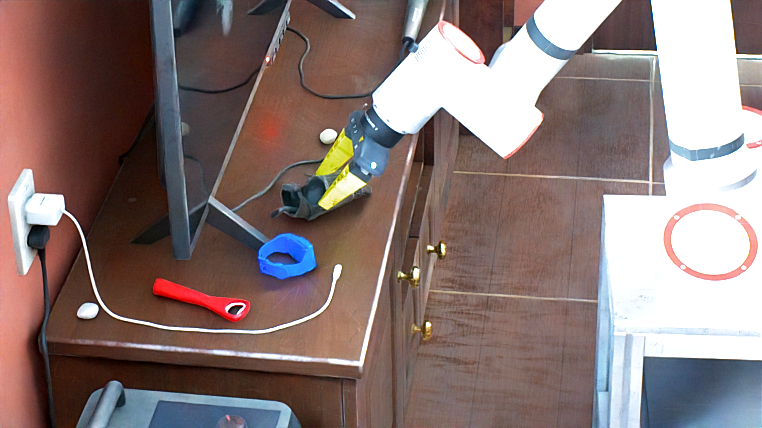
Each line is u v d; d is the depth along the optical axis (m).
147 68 2.960
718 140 2.290
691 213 2.330
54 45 2.466
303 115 2.836
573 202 3.599
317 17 3.129
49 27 2.440
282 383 2.342
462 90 2.438
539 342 3.214
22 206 2.330
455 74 2.436
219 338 2.347
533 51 2.487
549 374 3.134
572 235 3.498
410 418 3.059
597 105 3.924
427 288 3.176
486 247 3.485
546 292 3.343
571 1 2.433
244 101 2.700
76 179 2.597
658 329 2.453
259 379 2.348
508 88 2.456
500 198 3.631
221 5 2.513
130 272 2.494
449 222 3.570
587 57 4.116
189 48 2.338
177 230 2.381
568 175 3.687
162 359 2.349
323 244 2.518
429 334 2.926
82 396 2.429
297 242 2.460
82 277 2.492
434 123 3.157
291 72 2.962
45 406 2.503
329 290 2.422
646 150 3.748
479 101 2.438
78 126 2.594
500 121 2.439
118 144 2.808
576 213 3.564
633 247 2.613
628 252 2.603
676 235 2.353
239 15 2.635
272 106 2.869
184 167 2.343
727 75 2.260
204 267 2.491
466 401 3.087
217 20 2.493
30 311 2.418
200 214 2.446
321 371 2.300
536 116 2.451
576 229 3.515
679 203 2.345
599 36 4.108
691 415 2.624
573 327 3.244
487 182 3.687
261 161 2.725
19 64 2.325
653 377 2.706
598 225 3.521
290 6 3.174
